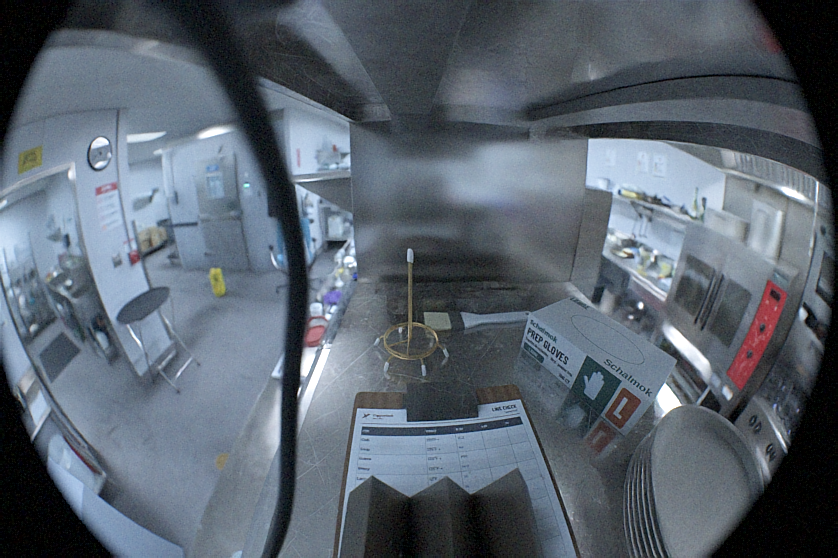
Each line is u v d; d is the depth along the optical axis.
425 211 0.577
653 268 1.942
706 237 0.922
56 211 1.316
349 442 0.250
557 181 0.545
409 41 0.154
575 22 0.113
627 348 0.278
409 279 0.354
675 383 1.155
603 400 0.251
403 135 0.520
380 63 0.201
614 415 0.230
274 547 0.073
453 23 0.122
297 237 0.087
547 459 0.212
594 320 0.352
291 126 3.356
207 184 3.544
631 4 0.065
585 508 0.140
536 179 0.546
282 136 3.358
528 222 0.581
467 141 0.522
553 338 0.341
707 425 0.118
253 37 0.139
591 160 3.442
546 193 0.556
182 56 0.080
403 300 0.508
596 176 3.364
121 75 0.639
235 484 0.498
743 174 0.790
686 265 1.130
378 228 0.591
